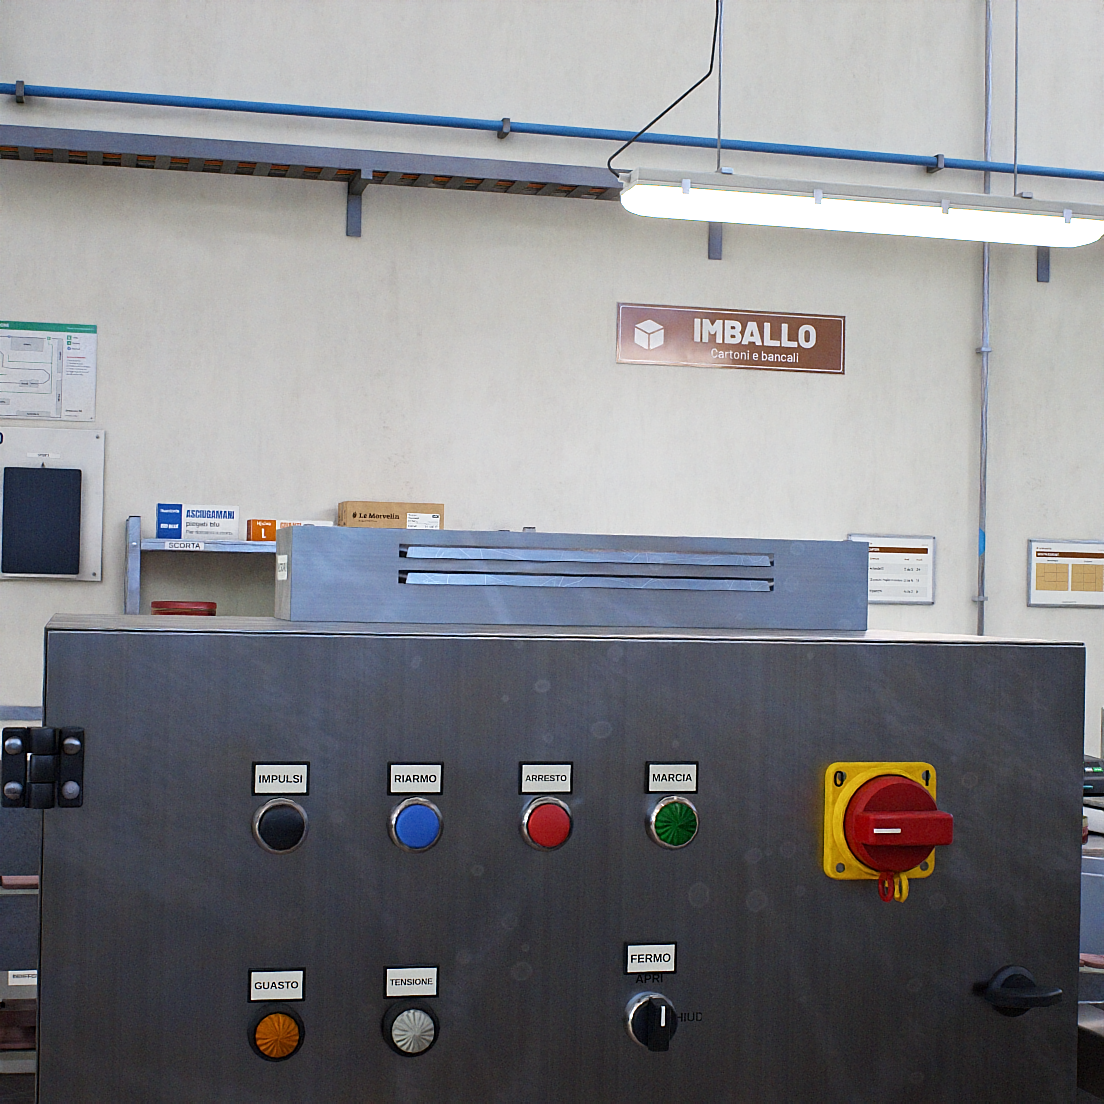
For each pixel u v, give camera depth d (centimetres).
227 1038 97.3
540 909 101.3
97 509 581.9
